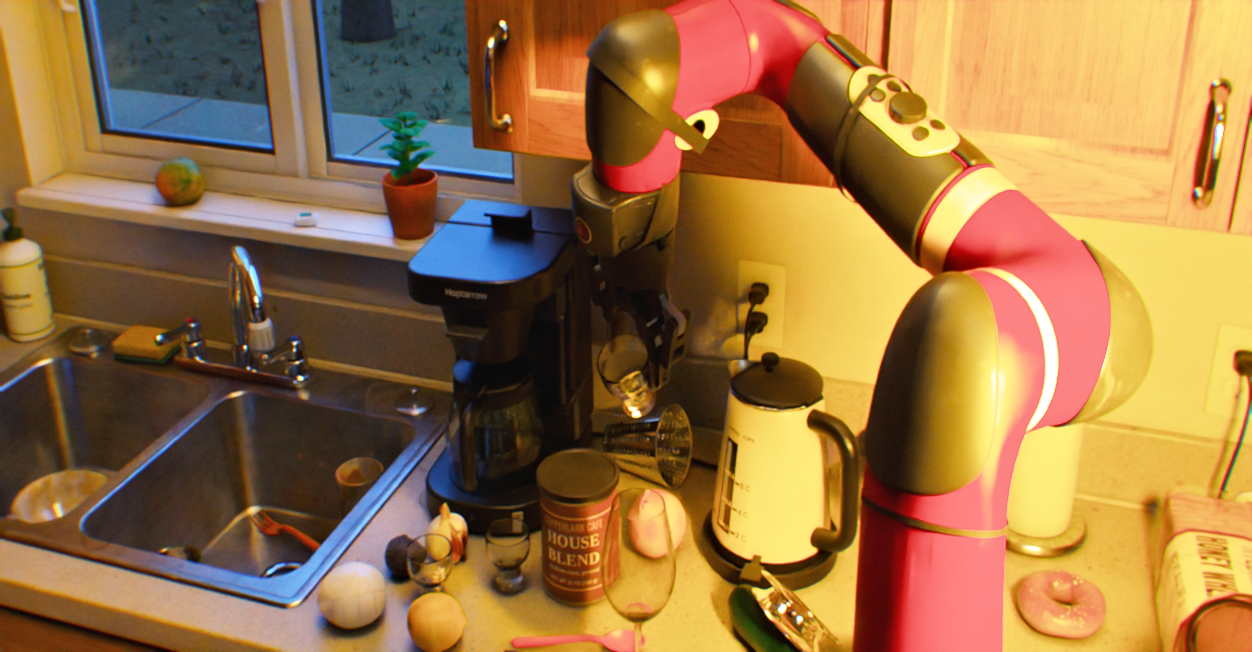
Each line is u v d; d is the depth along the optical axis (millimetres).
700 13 1075
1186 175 1226
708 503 1716
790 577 1538
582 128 1422
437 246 1618
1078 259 874
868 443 823
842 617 1506
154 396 2066
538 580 1572
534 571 1588
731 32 1078
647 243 1138
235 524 2015
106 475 2143
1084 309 829
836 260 1737
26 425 2063
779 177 1367
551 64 1411
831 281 1751
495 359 1595
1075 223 1611
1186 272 1588
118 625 1541
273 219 2038
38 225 2207
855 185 1013
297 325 2068
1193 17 1177
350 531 1660
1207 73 1187
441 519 1587
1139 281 1611
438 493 1661
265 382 2010
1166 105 1216
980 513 774
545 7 1390
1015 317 786
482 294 1530
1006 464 777
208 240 2093
